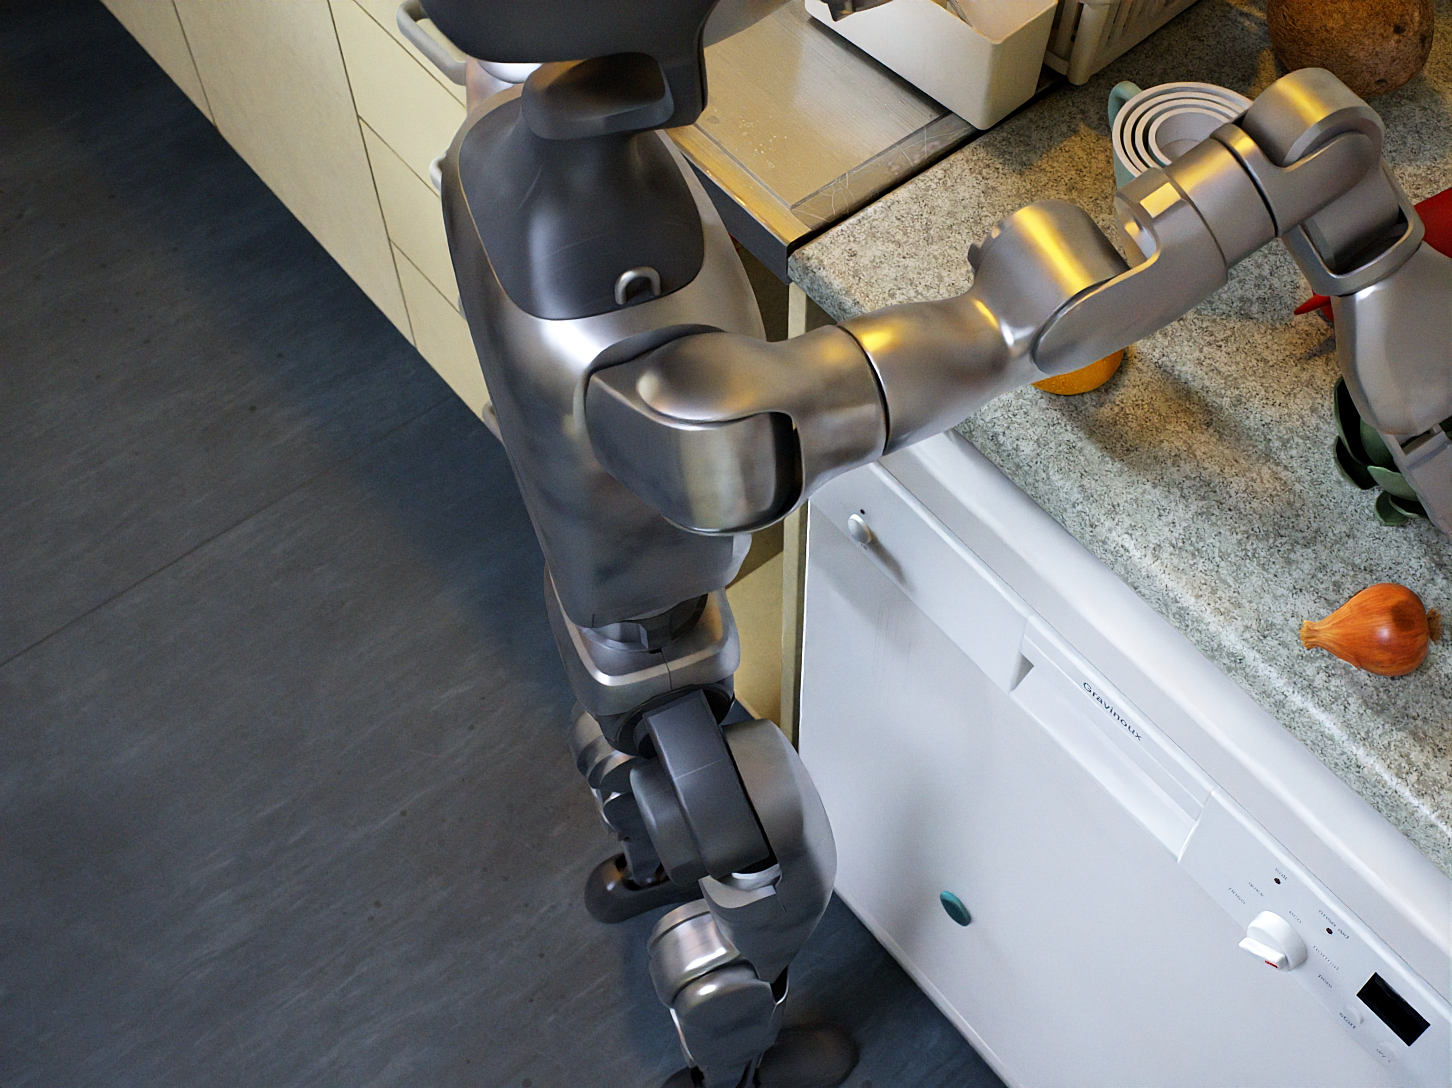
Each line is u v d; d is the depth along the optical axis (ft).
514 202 2.676
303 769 6.344
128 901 6.070
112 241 7.810
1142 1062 4.488
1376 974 3.258
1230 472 3.387
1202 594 3.234
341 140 6.189
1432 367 2.847
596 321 2.640
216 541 6.904
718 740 3.741
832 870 4.114
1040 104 3.970
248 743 6.405
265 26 6.184
